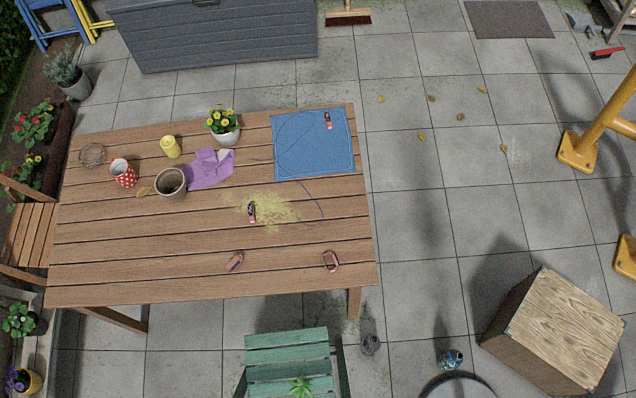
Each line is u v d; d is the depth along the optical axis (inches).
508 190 92.11
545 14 114.89
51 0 107.09
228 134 62.69
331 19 113.66
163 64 108.82
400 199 92.73
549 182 92.32
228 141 64.10
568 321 64.45
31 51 121.49
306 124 66.88
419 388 76.39
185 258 58.77
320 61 110.45
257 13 96.08
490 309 81.62
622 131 80.32
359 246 58.11
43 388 68.05
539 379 70.19
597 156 94.42
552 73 105.56
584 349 62.32
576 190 91.08
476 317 81.18
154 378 79.60
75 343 83.05
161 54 105.54
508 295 81.14
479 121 100.12
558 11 115.39
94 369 80.66
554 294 66.49
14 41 114.32
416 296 83.72
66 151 103.65
